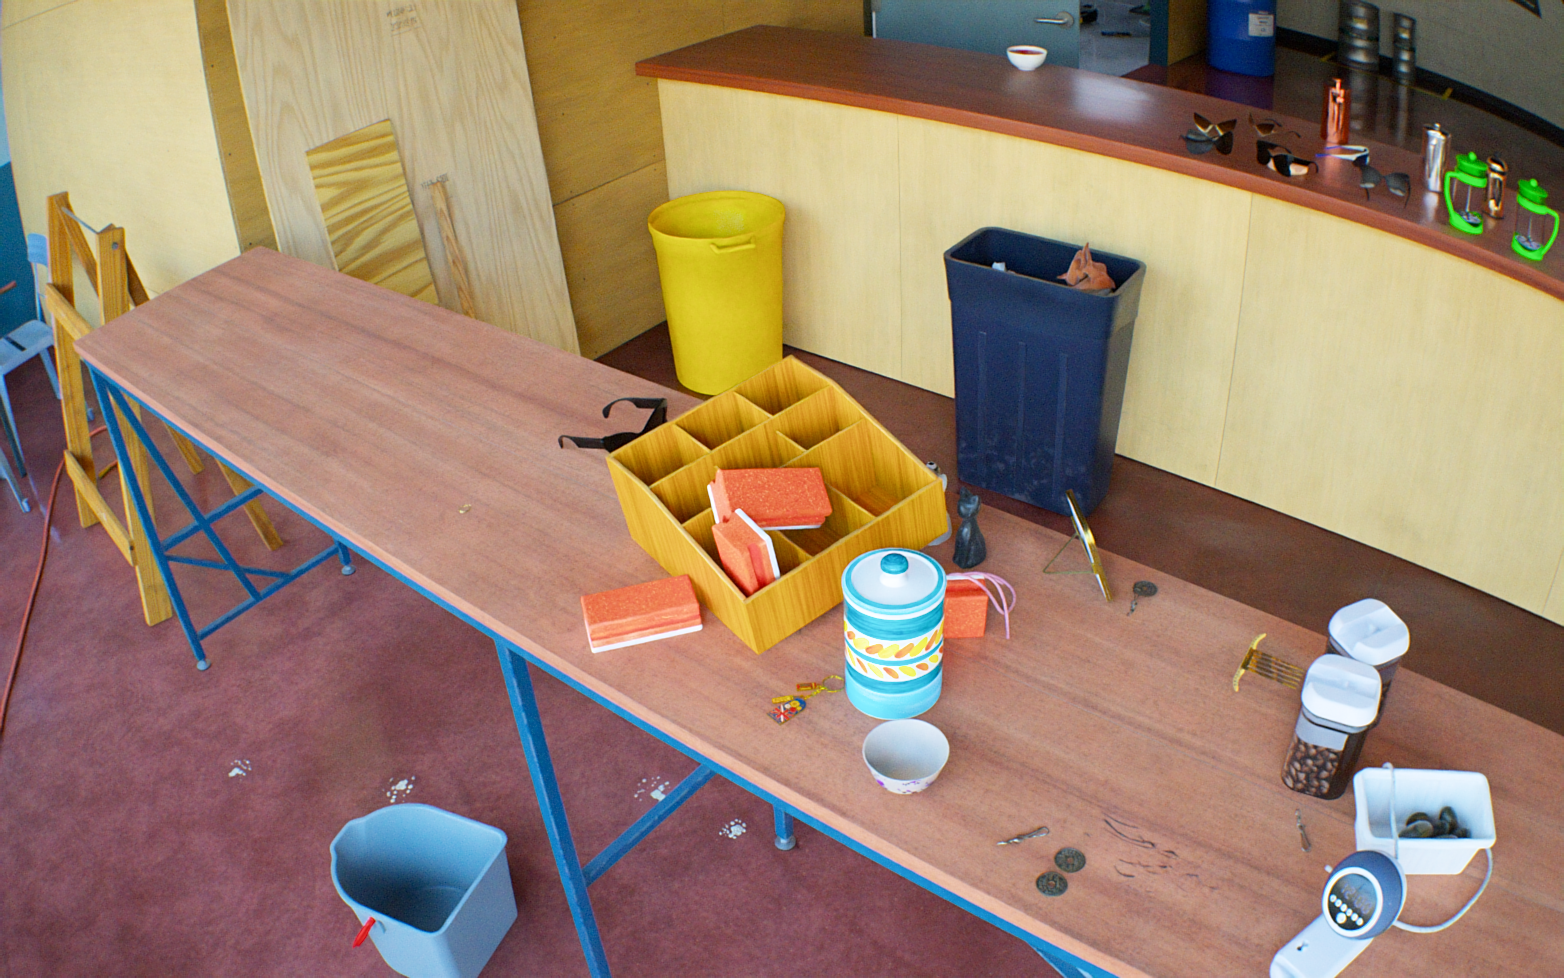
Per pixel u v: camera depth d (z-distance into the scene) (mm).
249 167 3176
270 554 3685
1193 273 3352
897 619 1356
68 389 3649
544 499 1895
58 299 3314
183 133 3184
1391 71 8652
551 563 1754
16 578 3656
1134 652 1515
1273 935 1127
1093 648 1528
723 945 2416
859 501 1756
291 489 1973
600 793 2794
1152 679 1471
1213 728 1389
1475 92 8253
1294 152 3139
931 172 3793
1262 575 3292
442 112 3546
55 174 4324
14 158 4804
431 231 3655
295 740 2976
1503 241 2627
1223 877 1202
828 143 4003
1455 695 1378
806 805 1360
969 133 3623
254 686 3158
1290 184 2903
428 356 2351
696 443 1691
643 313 4750
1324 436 3304
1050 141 3331
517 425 2095
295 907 2514
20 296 5231
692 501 1684
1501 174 2672
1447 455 3034
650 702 1501
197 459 4123
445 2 3415
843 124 3921
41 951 2322
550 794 1893
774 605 1538
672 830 2689
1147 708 1429
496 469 1979
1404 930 1094
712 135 4326
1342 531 3404
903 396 4247
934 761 1362
